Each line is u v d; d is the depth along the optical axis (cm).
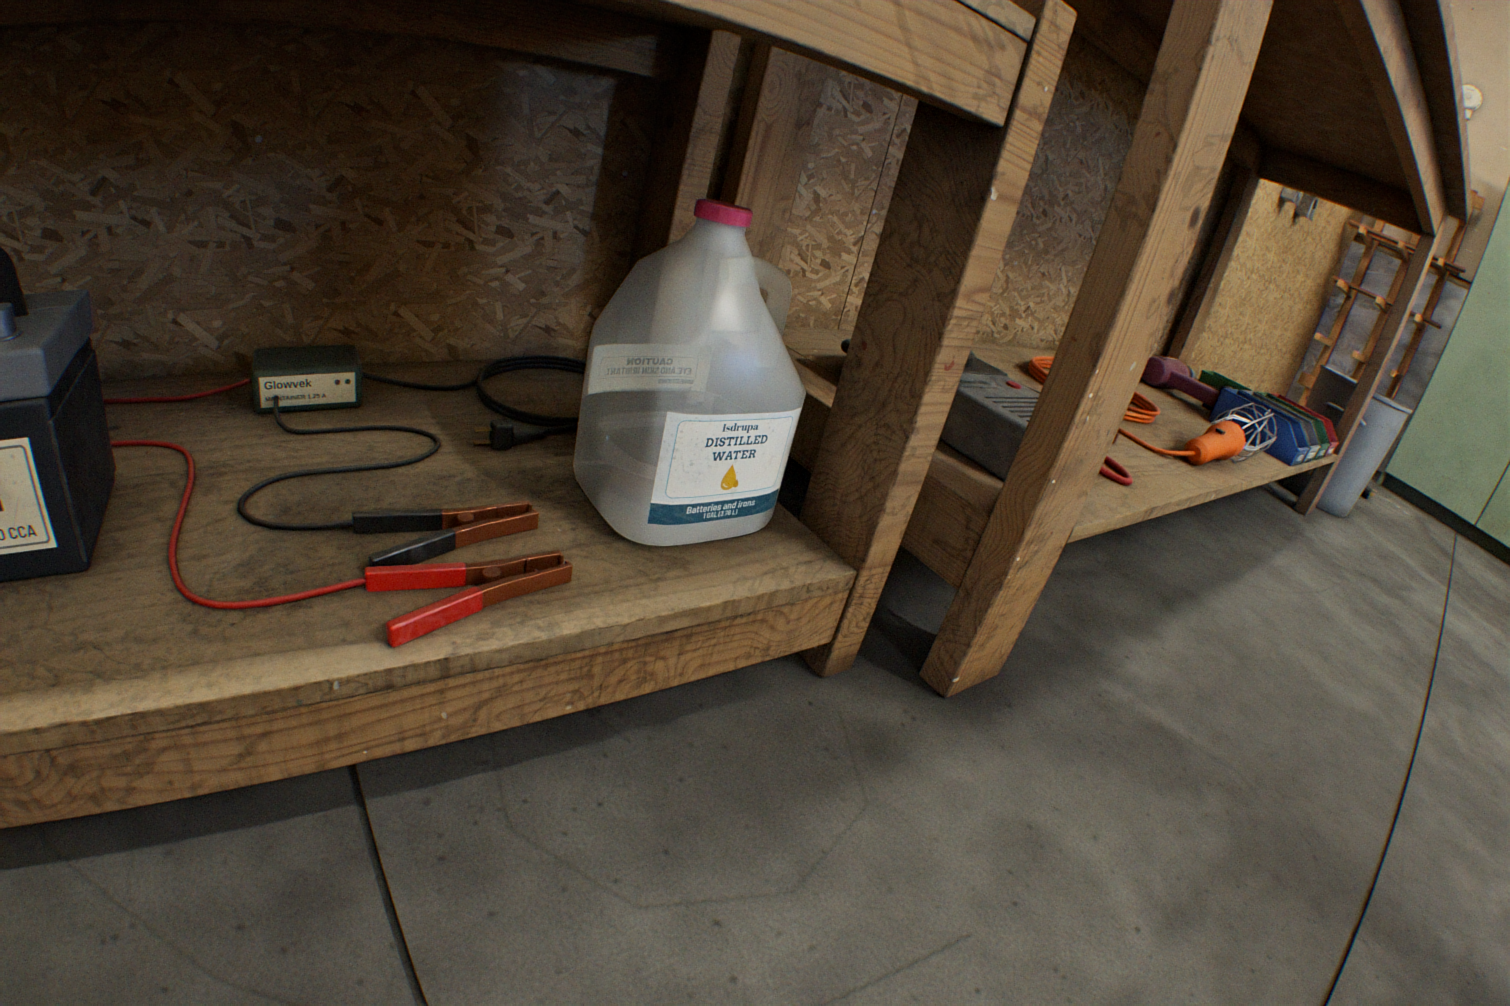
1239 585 104.6
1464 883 50.9
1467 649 107.5
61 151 42.4
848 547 58.2
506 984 33.3
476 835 41.1
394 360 73.9
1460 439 201.0
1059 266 134.3
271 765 34.8
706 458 50.6
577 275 81.5
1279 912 46.9
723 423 49.7
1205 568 107.1
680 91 70.9
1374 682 86.0
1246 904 47.4
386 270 68.2
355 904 34.5
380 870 37.4
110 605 33.0
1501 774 70.2
